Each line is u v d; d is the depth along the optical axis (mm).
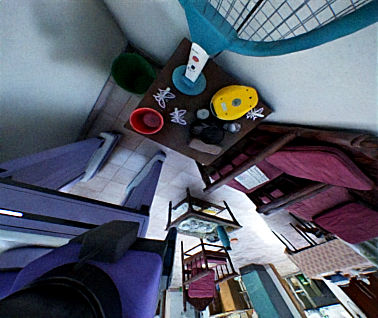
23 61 381
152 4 329
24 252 245
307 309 3560
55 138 751
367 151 354
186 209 1465
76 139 956
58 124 690
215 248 2555
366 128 330
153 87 400
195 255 1817
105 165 1218
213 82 405
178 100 427
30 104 488
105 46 585
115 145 1068
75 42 464
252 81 410
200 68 254
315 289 3970
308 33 104
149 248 104
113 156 1169
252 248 2712
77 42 470
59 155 522
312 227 2151
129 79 795
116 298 66
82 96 690
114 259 84
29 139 601
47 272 71
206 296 1641
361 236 1021
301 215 1205
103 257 84
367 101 257
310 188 709
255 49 142
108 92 854
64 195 358
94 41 523
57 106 600
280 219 2092
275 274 3181
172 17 334
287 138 502
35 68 419
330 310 3560
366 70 206
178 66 375
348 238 1056
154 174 761
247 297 3171
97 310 58
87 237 90
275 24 215
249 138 713
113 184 1364
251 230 2233
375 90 228
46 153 495
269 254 3012
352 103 281
